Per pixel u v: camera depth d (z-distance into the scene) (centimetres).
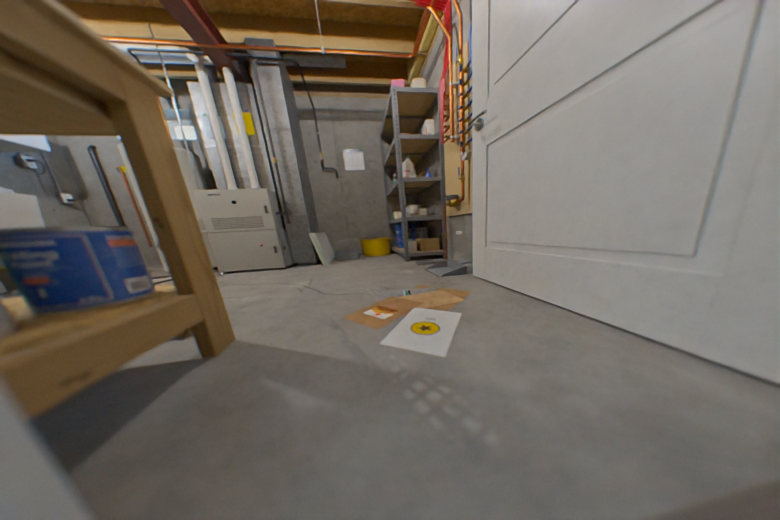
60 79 36.3
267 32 165.4
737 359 39.7
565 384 39.8
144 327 38.9
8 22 27.4
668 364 43.5
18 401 24.3
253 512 23.8
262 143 190.0
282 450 30.5
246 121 183.9
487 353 50.6
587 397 36.6
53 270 37.0
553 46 63.4
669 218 45.7
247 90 179.5
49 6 30.4
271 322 75.9
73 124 44.1
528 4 69.4
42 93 34.8
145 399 42.0
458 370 45.3
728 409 33.0
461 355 50.4
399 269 161.0
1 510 14.5
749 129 35.7
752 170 36.0
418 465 27.6
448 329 63.1
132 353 36.4
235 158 189.6
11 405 15.5
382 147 248.7
